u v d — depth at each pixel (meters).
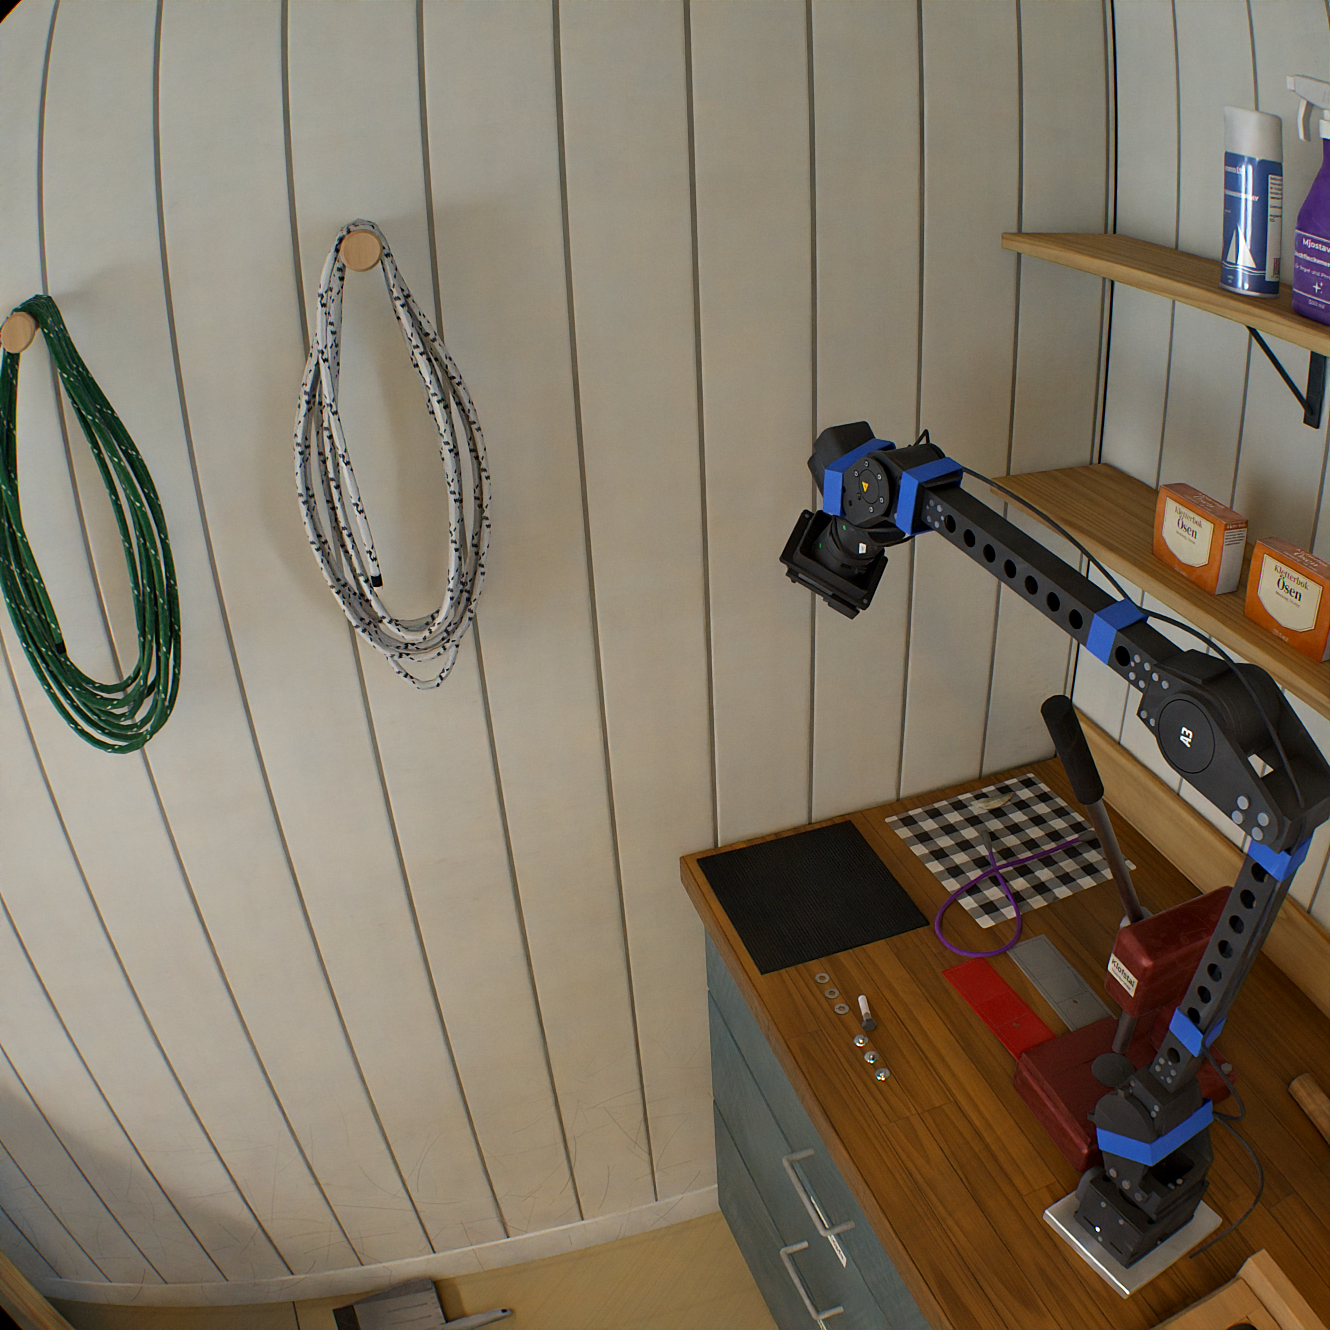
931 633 1.534
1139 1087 0.881
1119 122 1.267
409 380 1.141
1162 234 1.259
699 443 1.292
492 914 1.490
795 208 1.199
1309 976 1.209
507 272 1.125
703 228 1.175
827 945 1.369
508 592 1.292
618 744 1.438
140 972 1.335
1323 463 1.099
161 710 1.078
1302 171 0.995
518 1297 1.805
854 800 1.622
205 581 1.153
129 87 0.874
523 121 1.055
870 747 1.588
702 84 1.097
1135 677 0.810
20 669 1.105
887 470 1.004
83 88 0.849
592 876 1.519
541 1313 1.775
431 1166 1.681
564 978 1.587
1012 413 1.422
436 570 1.248
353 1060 1.525
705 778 1.511
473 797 1.398
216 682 1.209
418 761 1.348
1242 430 1.217
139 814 1.241
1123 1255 0.904
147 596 1.038
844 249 1.241
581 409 1.224
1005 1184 1.037
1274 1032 1.174
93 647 1.133
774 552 1.391
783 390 1.297
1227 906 0.771
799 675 1.488
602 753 1.436
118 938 1.301
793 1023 1.260
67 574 1.085
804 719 1.524
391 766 1.338
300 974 1.426
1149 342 1.342
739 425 1.298
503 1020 1.584
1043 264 1.336
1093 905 1.409
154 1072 1.413
